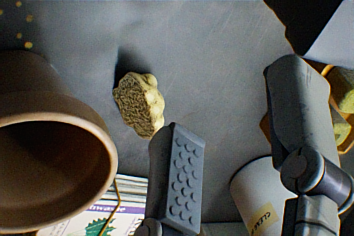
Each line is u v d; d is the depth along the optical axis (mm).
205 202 624
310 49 193
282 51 498
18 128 440
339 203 141
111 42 435
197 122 529
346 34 194
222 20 453
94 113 365
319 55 196
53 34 415
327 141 147
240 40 474
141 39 442
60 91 374
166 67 470
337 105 515
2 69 380
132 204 520
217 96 513
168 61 466
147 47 449
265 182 572
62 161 420
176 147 187
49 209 408
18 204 407
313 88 158
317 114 151
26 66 386
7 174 416
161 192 177
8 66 383
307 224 132
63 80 410
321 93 161
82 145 409
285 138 147
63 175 416
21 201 409
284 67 160
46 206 410
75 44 427
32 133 439
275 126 152
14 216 401
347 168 664
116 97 469
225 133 552
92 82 457
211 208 635
